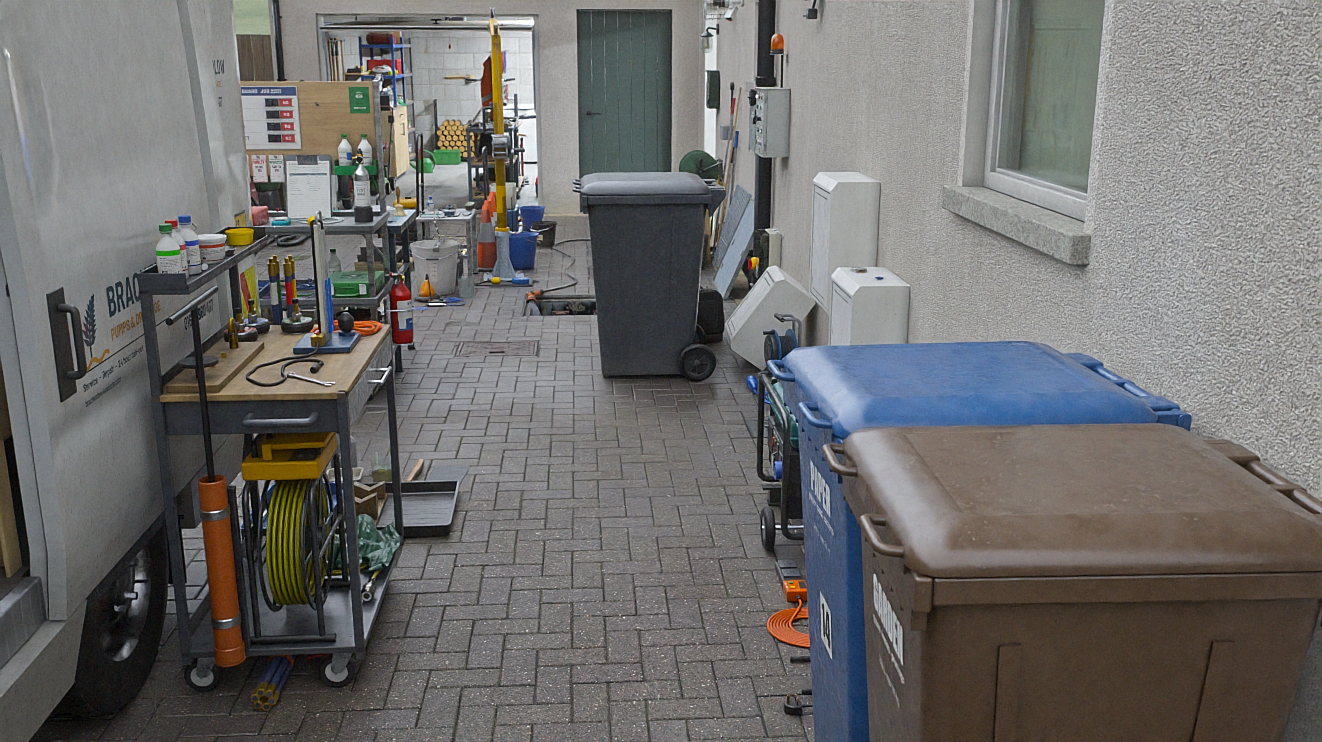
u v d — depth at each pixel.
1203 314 2.463
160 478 3.223
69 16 2.769
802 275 6.903
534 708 3.207
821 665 2.803
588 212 6.069
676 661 3.459
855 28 5.500
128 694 3.158
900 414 2.305
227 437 3.904
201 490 3.009
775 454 4.258
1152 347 2.687
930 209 4.367
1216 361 2.420
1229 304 2.369
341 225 5.654
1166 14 2.596
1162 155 2.623
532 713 3.183
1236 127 2.329
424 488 4.723
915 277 4.573
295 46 11.952
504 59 14.302
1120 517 1.766
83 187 2.780
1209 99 2.431
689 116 12.398
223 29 4.486
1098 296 2.962
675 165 12.520
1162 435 2.141
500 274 9.028
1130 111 2.776
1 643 2.453
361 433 5.464
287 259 3.742
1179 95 2.548
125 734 3.082
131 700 3.242
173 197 3.361
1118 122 2.837
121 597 3.156
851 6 5.571
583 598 3.842
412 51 17.728
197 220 3.554
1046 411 2.333
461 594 3.870
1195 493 1.865
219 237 3.290
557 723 3.140
